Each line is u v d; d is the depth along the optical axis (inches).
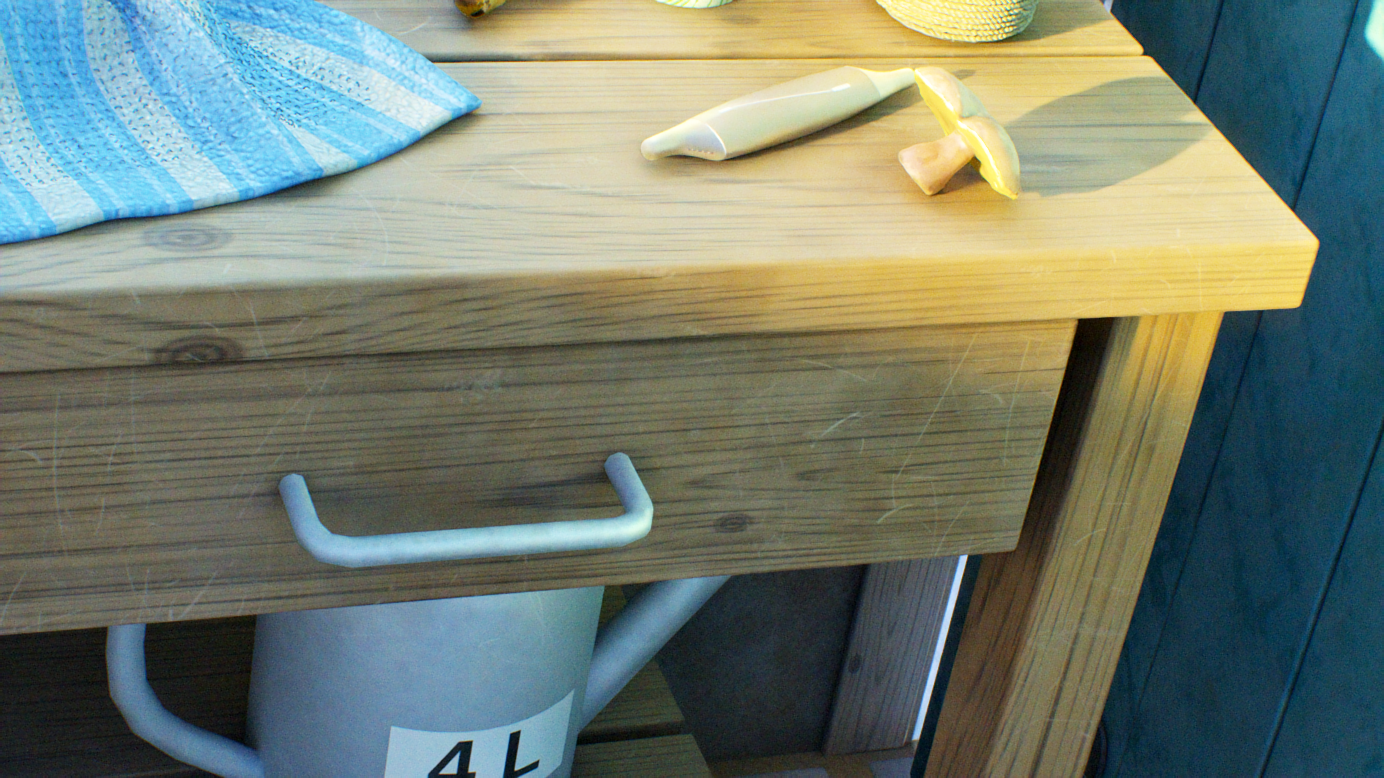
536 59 42.64
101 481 37.32
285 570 39.19
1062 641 46.39
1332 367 54.46
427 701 50.76
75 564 37.90
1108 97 44.79
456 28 42.80
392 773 51.63
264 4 41.37
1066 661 46.69
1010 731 47.16
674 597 56.23
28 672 57.97
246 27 41.24
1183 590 60.96
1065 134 43.47
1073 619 46.20
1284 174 57.00
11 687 57.51
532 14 43.62
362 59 40.79
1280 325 56.82
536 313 37.87
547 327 38.06
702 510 41.22
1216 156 43.78
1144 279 41.29
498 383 38.69
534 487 39.91
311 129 39.25
